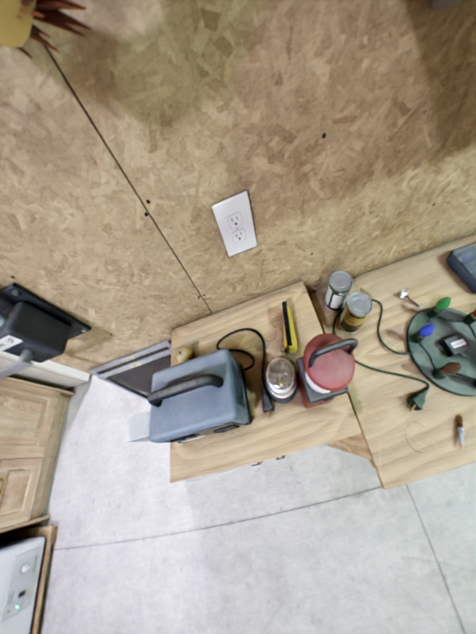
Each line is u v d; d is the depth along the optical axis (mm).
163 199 365
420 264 661
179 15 207
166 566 1073
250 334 623
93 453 1500
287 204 430
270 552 989
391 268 685
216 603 952
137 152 300
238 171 356
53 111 240
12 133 243
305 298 625
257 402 528
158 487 1271
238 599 938
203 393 407
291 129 321
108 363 807
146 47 220
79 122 256
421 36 254
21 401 1379
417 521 887
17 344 438
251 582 955
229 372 416
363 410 528
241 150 331
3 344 425
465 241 650
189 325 706
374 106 315
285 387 414
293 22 228
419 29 248
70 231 368
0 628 909
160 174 332
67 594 1123
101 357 768
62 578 1169
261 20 222
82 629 1026
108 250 420
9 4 122
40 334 467
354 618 807
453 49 269
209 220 421
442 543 829
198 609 957
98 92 239
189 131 295
